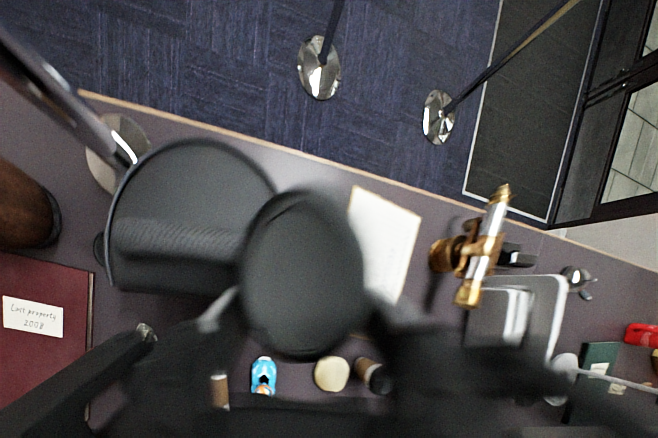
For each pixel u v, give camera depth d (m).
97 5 0.942
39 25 0.914
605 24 1.457
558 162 1.620
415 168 1.401
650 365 0.854
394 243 0.509
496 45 1.347
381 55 1.228
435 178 1.443
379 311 0.077
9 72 0.185
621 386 0.834
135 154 0.365
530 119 1.500
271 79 1.142
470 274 0.442
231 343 0.082
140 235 0.161
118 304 0.419
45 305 0.377
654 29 1.576
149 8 0.982
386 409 0.606
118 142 0.324
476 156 1.469
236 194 0.210
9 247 0.314
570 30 1.431
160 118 0.376
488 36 1.331
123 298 0.418
